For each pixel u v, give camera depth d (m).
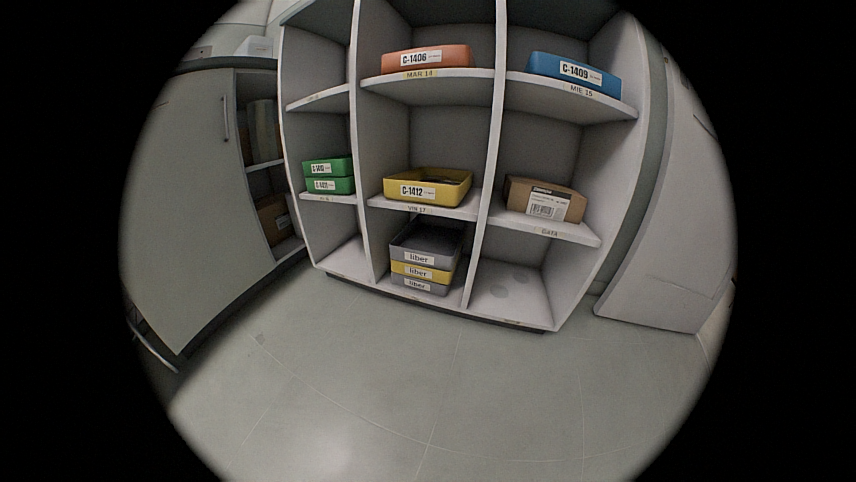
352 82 0.290
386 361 0.458
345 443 0.262
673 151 0.212
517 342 0.512
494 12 0.253
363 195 0.433
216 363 0.313
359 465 0.224
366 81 0.296
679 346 0.311
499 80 0.227
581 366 0.409
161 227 0.187
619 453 0.139
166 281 0.209
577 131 0.410
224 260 0.416
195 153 0.245
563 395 0.347
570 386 0.364
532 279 0.630
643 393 0.253
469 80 0.266
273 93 0.560
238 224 0.452
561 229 0.342
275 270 0.689
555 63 0.189
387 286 0.582
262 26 0.357
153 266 0.164
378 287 0.587
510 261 0.715
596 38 0.183
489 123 0.496
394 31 0.314
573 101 0.239
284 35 0.231
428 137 0.577
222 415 0.196
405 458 0.251
